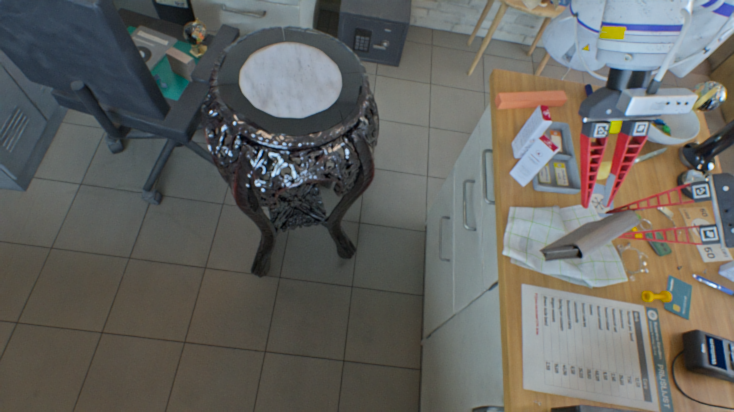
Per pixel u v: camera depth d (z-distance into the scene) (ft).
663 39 1.809
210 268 6.005
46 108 6.236
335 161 3.852
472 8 8.224
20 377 5.141
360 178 4.332
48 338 5.363
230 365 5.481
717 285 3.218
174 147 6.322
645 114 1.873
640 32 1.817
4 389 5.067
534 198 3.402
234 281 5.959
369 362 5.703
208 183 6.571
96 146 6.616
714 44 3.224
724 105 8.583
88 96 4.324
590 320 2.999
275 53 3.897
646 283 3.189
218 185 6.577
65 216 6.076
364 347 5.780
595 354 2.896
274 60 3.859
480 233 3.991
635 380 2.850
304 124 3.591
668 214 3.461
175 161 6.668
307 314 5.884
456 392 4.014
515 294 3.024
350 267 6.254
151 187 6.063
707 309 3.155
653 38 1.810
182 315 5.679
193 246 6.108
